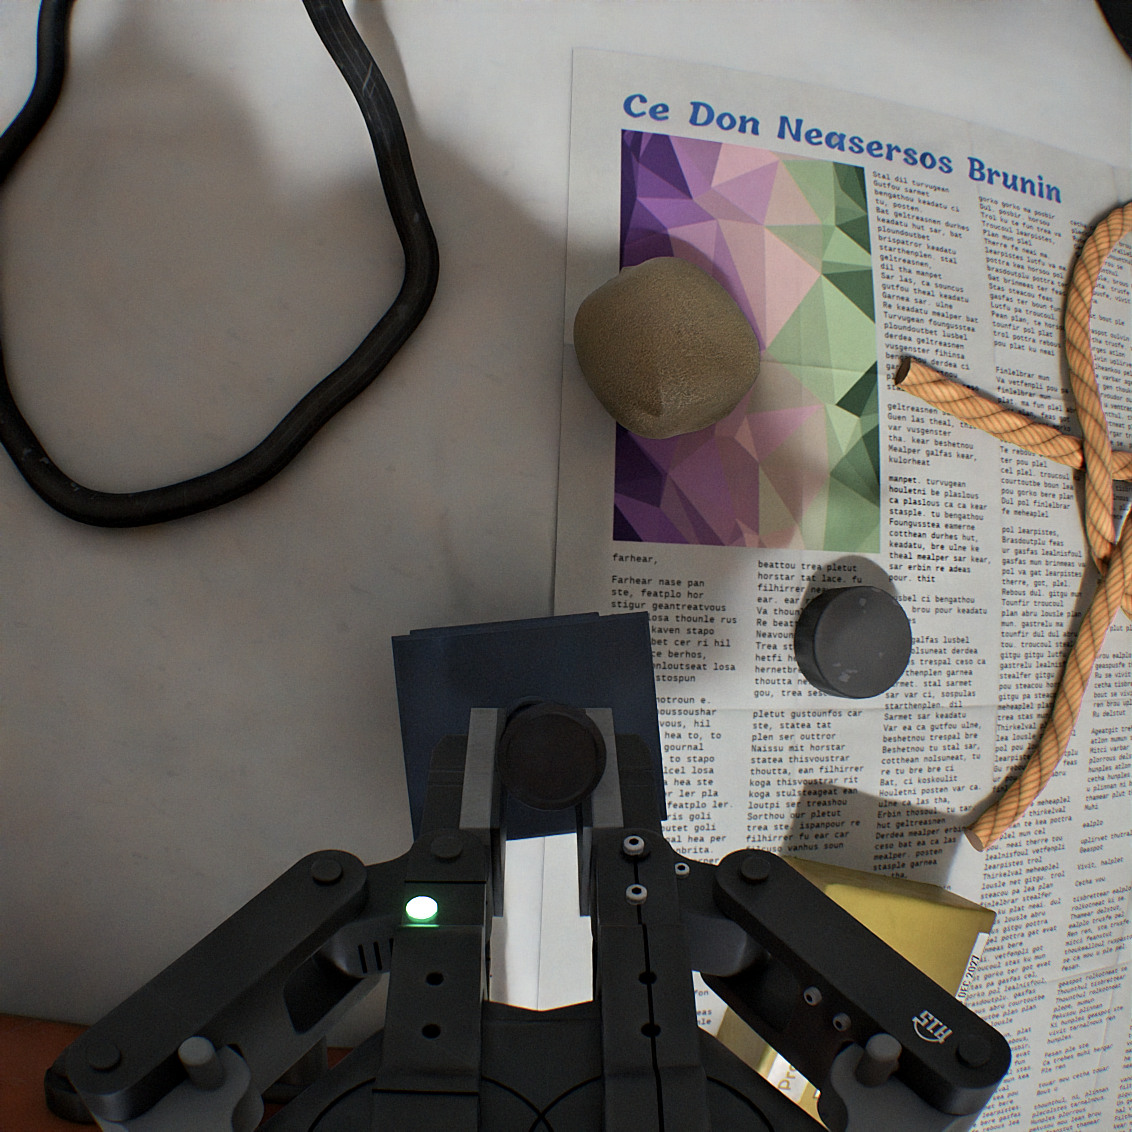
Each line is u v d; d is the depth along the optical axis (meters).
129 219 0.273
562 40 0.296
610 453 0.284
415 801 0.197
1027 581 0.299
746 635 0.285
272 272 0.277
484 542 0.278
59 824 0.254
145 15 0.279
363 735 0.269
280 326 0.276
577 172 0.291
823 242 0.300
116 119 0.275
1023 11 0.326
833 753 0.285
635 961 0.121
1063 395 0.307
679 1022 0.112
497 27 0.293
